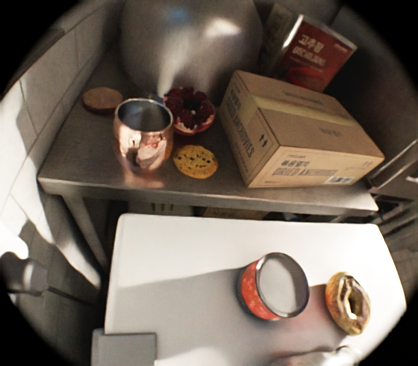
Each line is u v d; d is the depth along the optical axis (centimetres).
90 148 33.5
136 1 36.9
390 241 104.8
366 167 45.0
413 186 56.2
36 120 25.7
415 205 96.5
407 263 171.9
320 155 35.5
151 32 38.3
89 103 38.0
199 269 27.9
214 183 37.8
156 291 24.5
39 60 22.7
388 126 51.6
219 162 41.5
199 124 44.5
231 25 38.7
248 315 26.2
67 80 33.5
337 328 28.5
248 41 43.0
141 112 32.8
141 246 27.2
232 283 28.1
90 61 43.4
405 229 97.3
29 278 15.3
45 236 32.2
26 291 14.9
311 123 38.9
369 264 38.4
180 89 39.0
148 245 27.5
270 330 25.8
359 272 36.4
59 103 32.2
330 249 37.4
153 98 47.1
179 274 26.6
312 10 68.7
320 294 31.2
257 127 35.7
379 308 32.8
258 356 23.4
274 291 23.4
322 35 50.2
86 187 30.5
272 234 35.2
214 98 51.0
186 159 37.5
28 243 26.5
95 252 64.1
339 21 67.6
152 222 29.6
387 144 51.9
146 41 39.6
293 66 58.1
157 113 32.9
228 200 38.2
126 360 18.9
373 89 56.1
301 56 55.5
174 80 44.6
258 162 35.6
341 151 36.6
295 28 49.3
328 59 55.9
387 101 51.8
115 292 23.0
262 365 22.9
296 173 39.2
